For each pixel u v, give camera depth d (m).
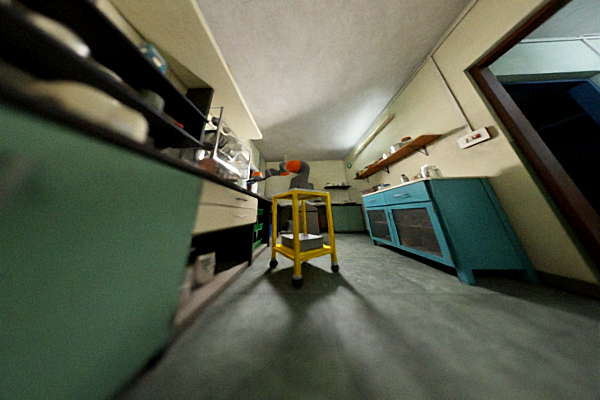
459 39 1.021
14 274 0.175
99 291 0.248
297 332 0.447
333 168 3.655
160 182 0.365
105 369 0.251
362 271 0.903
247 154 2.430
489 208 0.840
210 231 0.589
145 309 0.319
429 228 0.945
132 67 0.645
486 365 0.342
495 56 0.893
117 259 0.274
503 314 0.508
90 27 0.506
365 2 0.949
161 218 0.364
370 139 2.271
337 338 0.423
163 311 0.359
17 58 0.413
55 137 0.209
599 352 0.368
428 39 1.159
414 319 0.492
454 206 0.853
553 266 0.676
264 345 0.404
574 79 1.081
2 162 0.171
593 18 1.049
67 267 0.215
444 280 0.766
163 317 0.359
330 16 1.013
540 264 0.713
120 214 0.281
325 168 3.665
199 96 1.096
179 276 0.410
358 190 2.864
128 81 0.711
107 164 0.265
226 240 1.092
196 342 0.418
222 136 1.185
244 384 0.312
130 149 0.306
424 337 0.421
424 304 0.571
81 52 0.456
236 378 0.324
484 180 0.891
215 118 1.183
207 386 0.310
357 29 1.088
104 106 0.333
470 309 0.537
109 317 0.259
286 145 2.904
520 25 0.766
